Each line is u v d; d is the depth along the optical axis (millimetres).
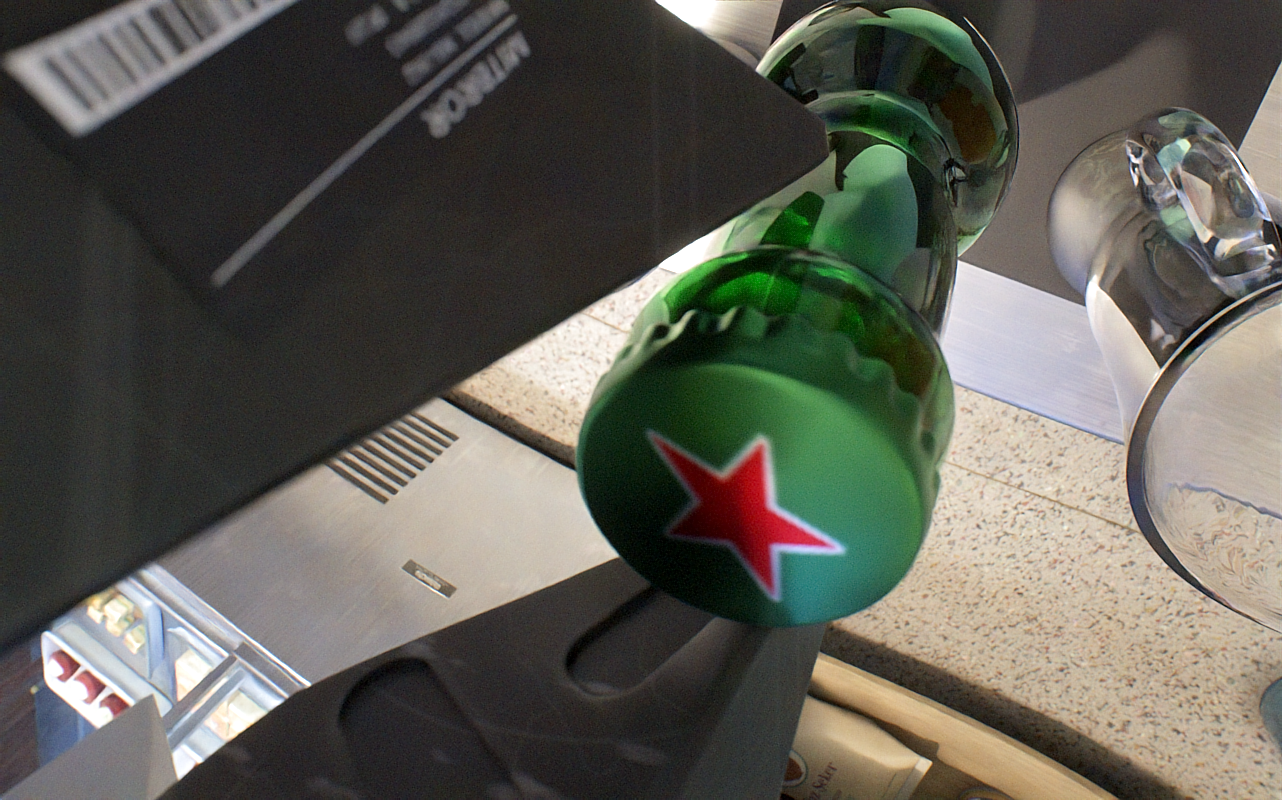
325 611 983
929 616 1334
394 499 1241
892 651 1391
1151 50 210
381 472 1291
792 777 1248
